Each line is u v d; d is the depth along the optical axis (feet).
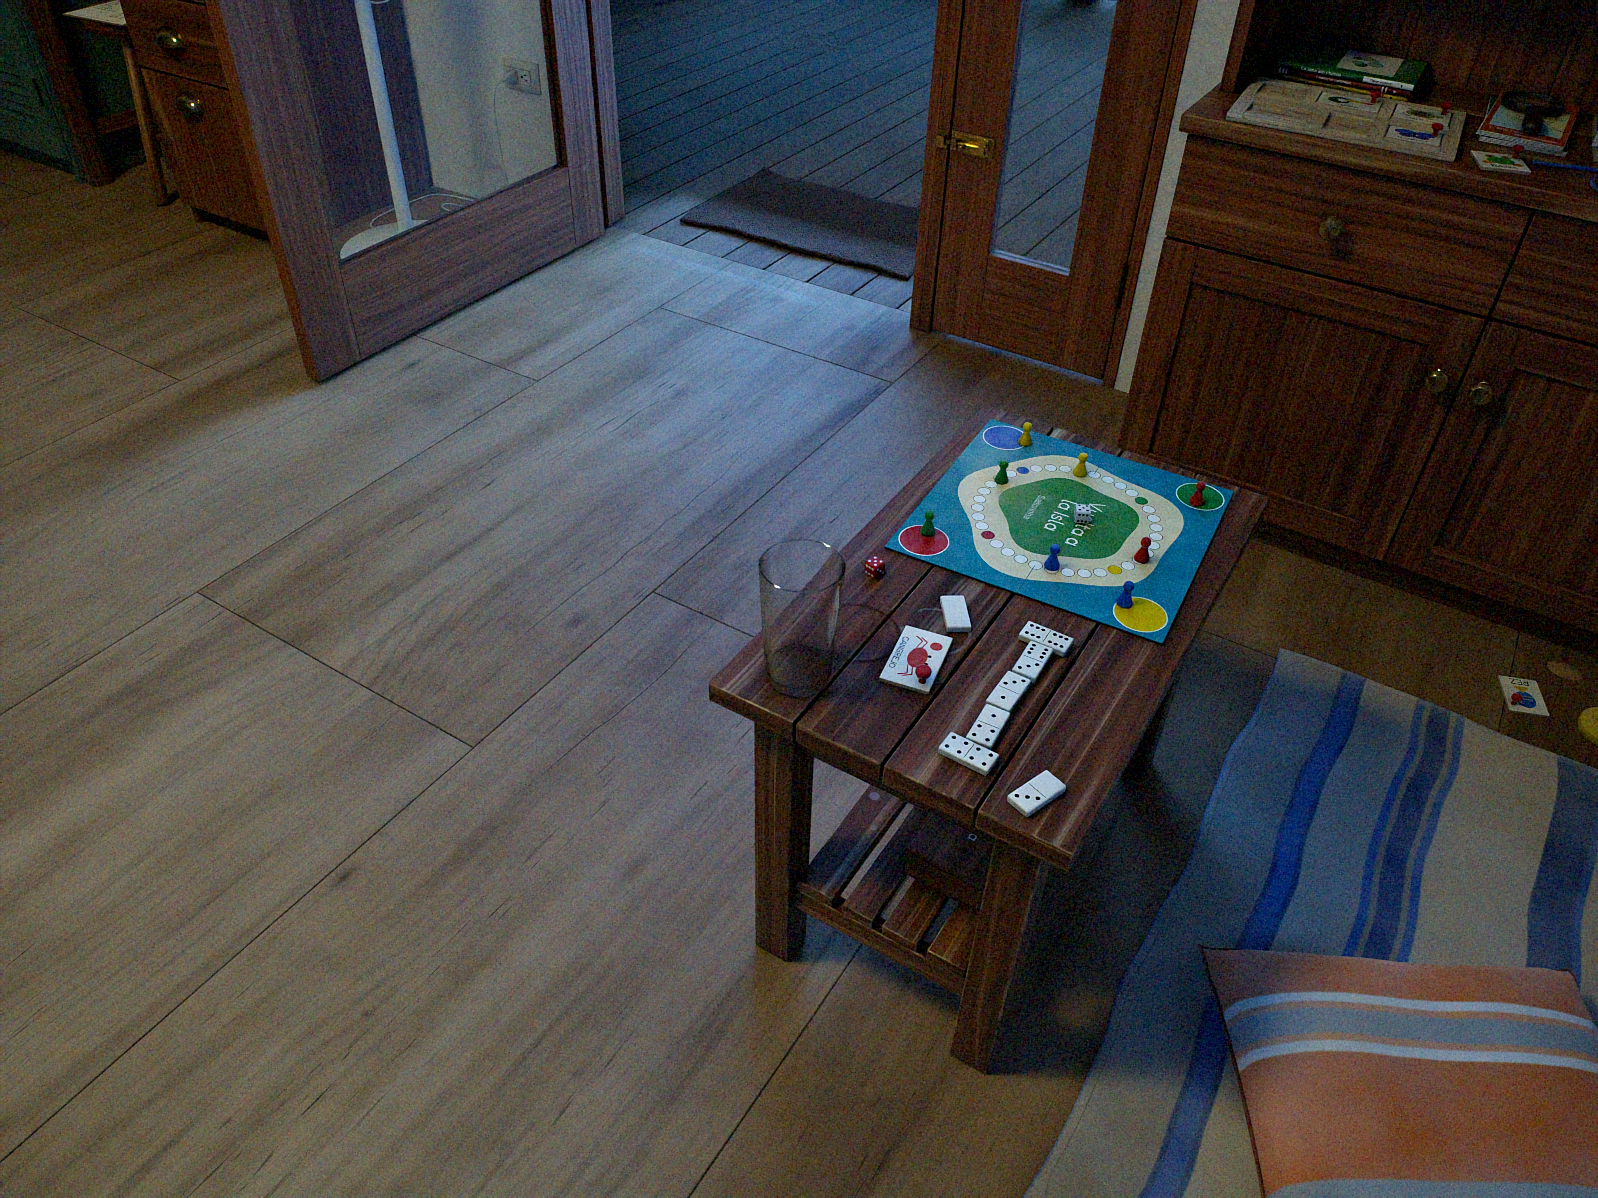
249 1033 4.132
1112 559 4.002
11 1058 4.026
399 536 6.383
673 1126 3.920
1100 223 7.230
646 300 8.646
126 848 4.735
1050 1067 4.113
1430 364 5.361
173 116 8.855
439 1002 4.249
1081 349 7.778
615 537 6.420
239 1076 4.008
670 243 9.444
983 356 8.104
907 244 9.414
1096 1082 4.044
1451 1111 3.612
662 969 4.379
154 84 8.764
